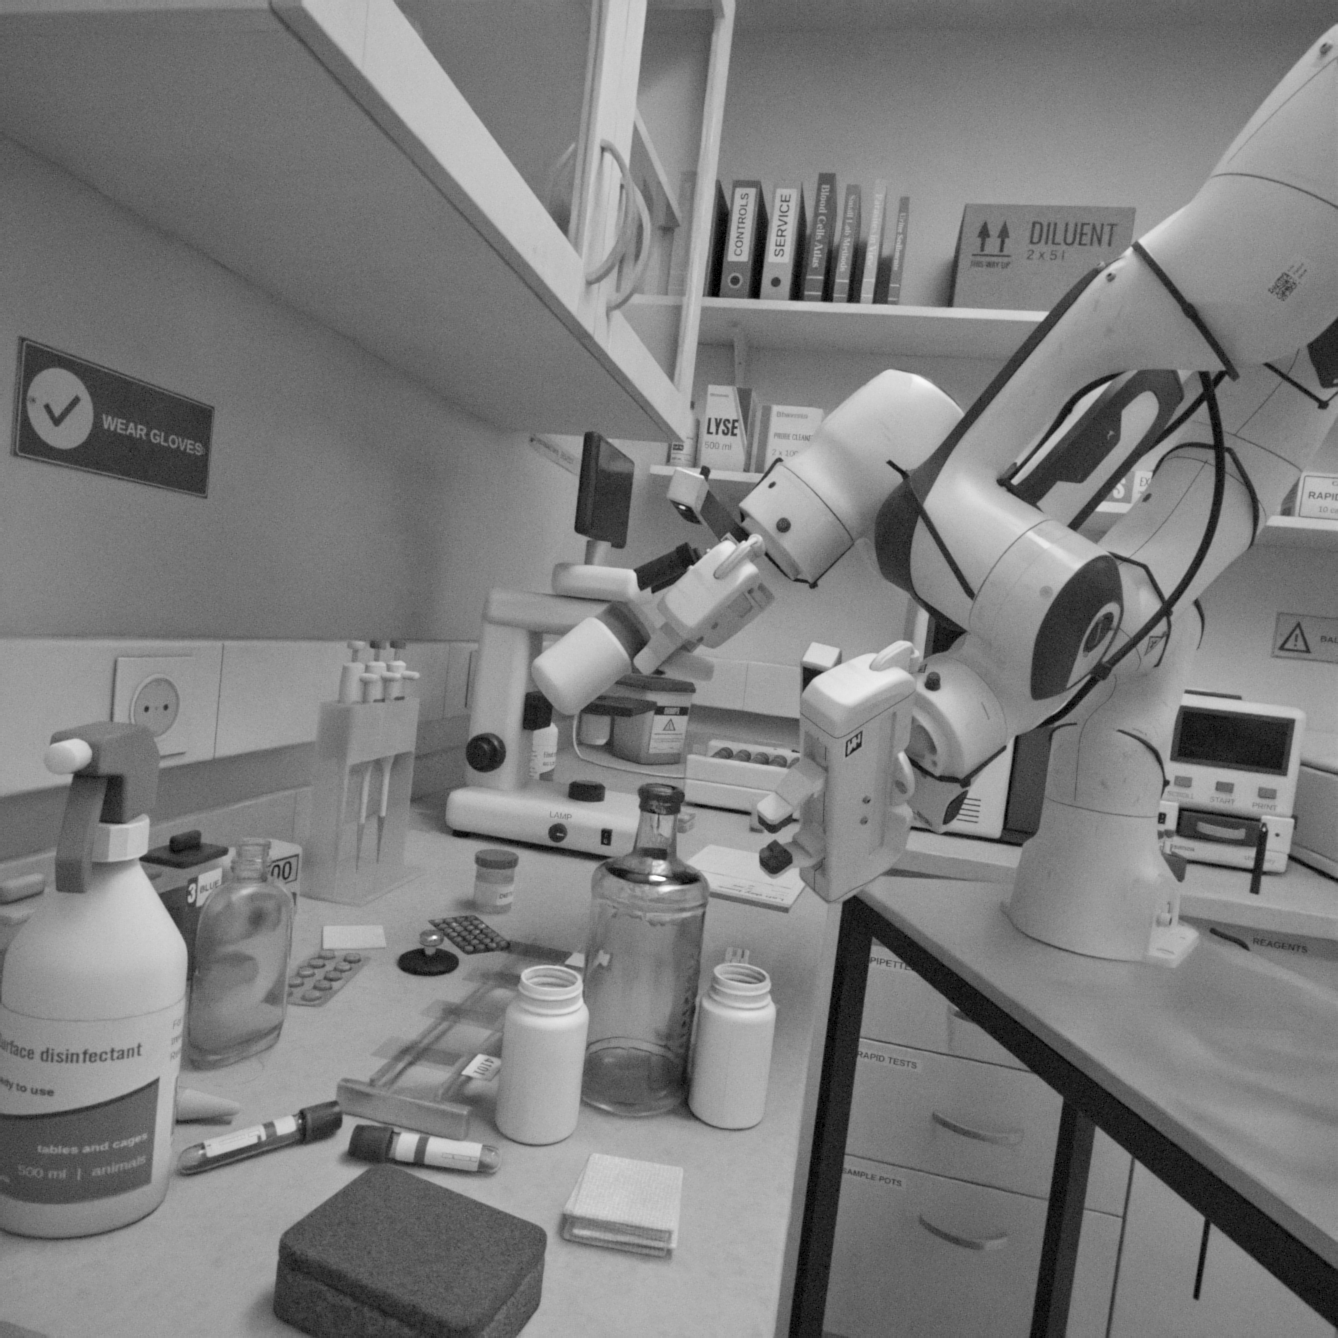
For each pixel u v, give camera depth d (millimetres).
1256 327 533
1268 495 847
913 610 1601
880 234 1743
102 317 719
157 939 406
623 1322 386
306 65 497
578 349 976
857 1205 1449
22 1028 387
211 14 462
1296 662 1813
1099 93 1851
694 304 1362
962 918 982
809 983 791
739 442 1816
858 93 1947
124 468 755
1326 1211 502
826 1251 1115
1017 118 1884
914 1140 1427
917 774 667
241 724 871
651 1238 429
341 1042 594
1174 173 1828
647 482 2071
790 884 1075
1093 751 916
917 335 1814
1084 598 588
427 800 1321
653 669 724
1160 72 1827
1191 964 915
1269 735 1465
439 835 1136
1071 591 586
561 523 1822
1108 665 652
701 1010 554
